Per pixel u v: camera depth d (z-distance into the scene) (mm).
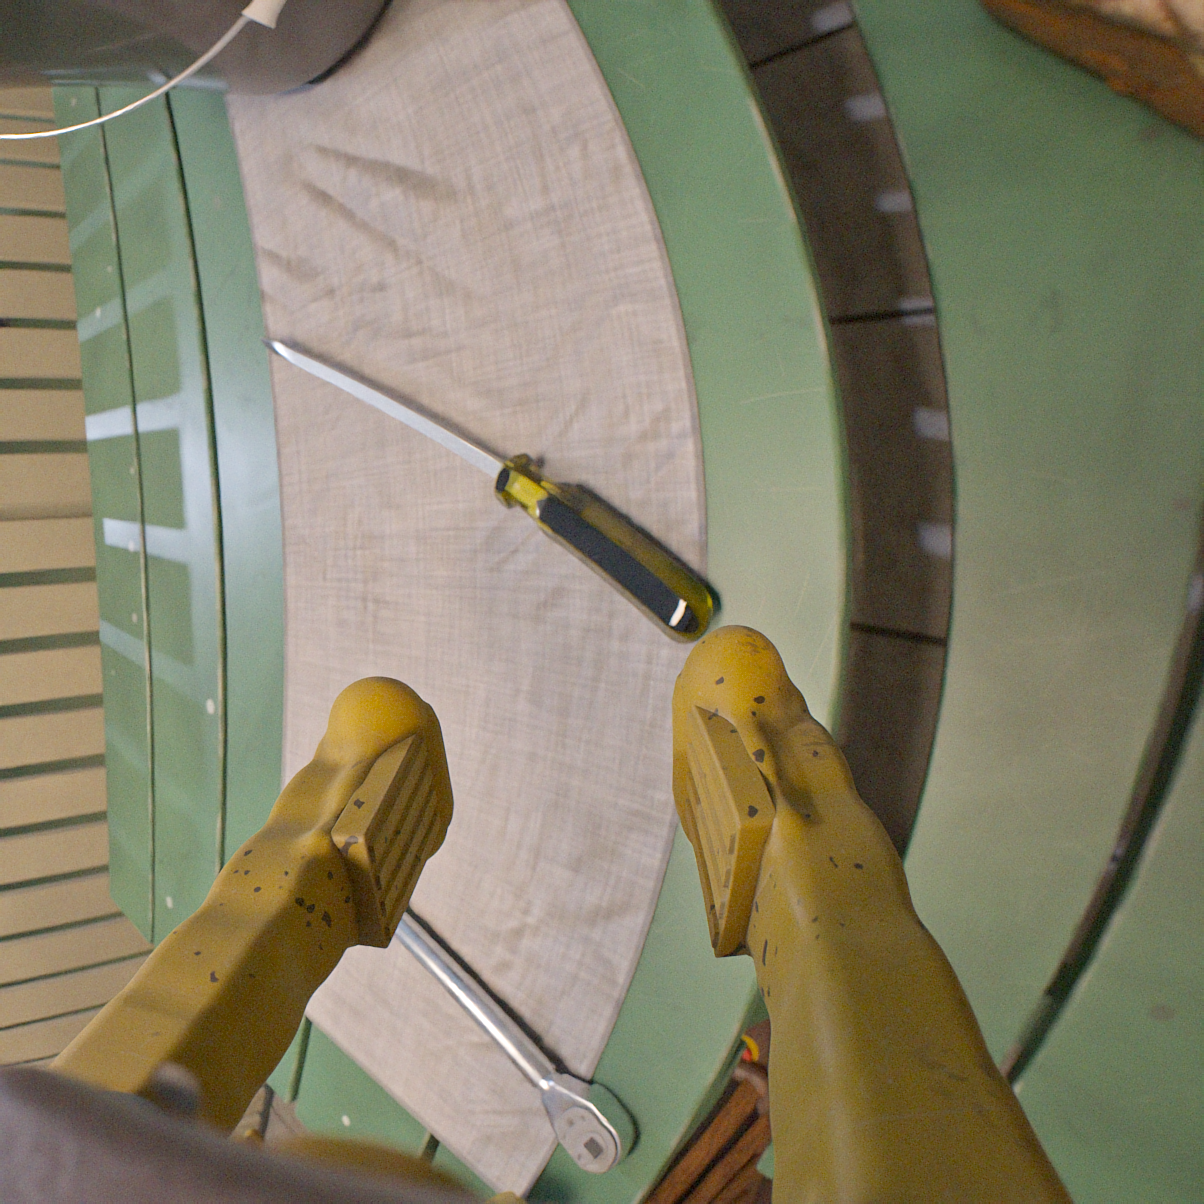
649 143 106
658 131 99
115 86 280
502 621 255
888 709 270
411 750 90
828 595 99
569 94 126
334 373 315
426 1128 304
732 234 93
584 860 216
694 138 86
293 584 414
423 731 93
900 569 238
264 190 344
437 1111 295
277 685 450
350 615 363
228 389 448
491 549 255
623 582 173
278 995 70
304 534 394
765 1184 268
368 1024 365
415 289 258
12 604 1190
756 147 65
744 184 78
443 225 226
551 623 227
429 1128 300
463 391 249
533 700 242
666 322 137
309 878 78
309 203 310
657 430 157
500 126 168
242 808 514
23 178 1032
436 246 235
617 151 121
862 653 304
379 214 262
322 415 354
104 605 765
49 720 1250
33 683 1228
